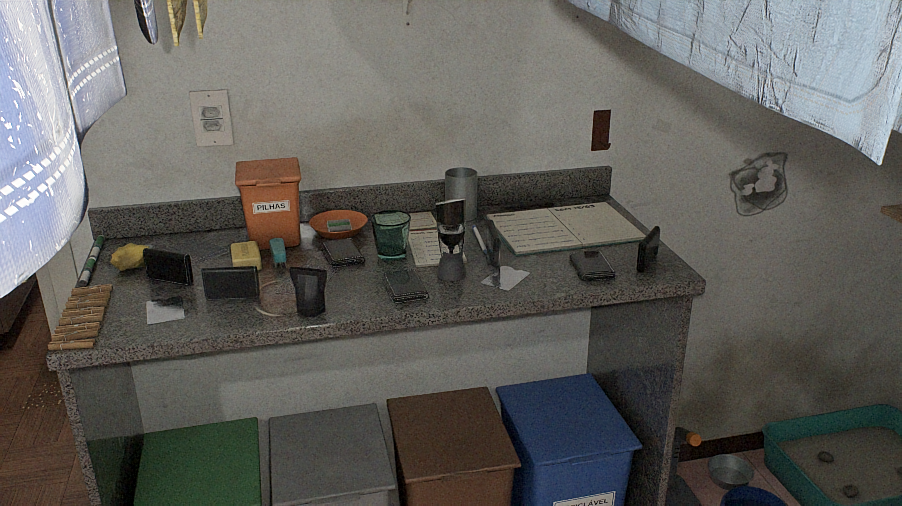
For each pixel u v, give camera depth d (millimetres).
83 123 257
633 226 1802
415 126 1840
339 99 1775
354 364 2065
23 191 161
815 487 2187
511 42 1809
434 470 1783
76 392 1435
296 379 2044
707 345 2305
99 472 1536
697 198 2092
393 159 1860
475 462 1807
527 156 1934
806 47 471
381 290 1549
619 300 1556
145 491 1725
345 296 1527
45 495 2341
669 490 2263
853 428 2524
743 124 2032
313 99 1762
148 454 1835
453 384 2161
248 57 1694
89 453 1480
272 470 1785
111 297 1526
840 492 2266
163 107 1697
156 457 1826
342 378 2074
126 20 1612
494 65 1822
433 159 1883
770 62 500
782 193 2146
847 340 2421
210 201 1785
